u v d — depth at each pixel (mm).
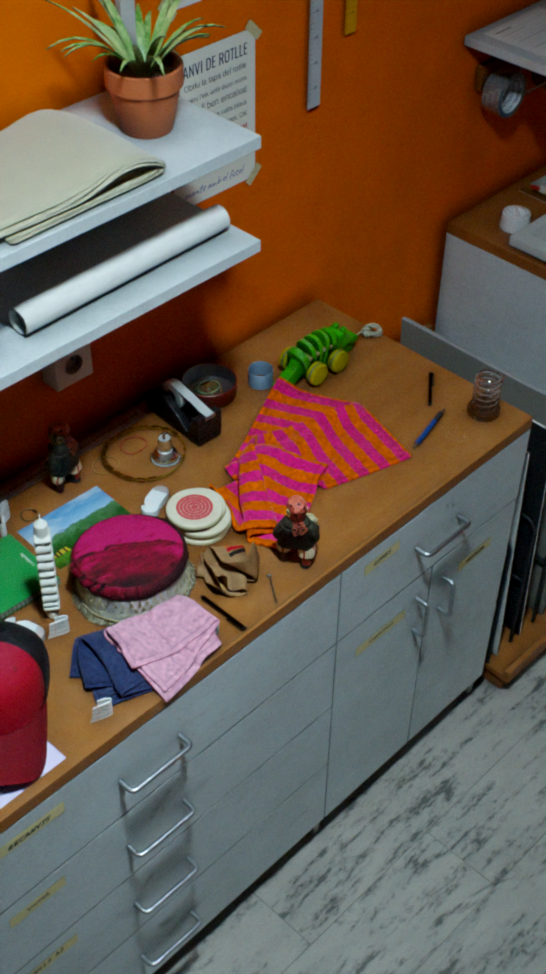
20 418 2324
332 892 2731
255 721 2277
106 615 2090
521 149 3170
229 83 2286
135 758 2022
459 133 2926
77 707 1976
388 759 2986
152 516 2172
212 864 2456
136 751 2013
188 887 2425
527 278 2964
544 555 3088
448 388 2579
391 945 2644
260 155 2450
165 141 1940
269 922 2678
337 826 2851
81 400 2423
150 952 2446
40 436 2388
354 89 2561
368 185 2764
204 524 2211
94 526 2146
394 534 2314
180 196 2340
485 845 2821
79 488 2343
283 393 2537
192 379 2578
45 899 2034
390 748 2861
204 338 2607
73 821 1977
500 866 2783
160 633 2055
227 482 2361
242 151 1944
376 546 2286
